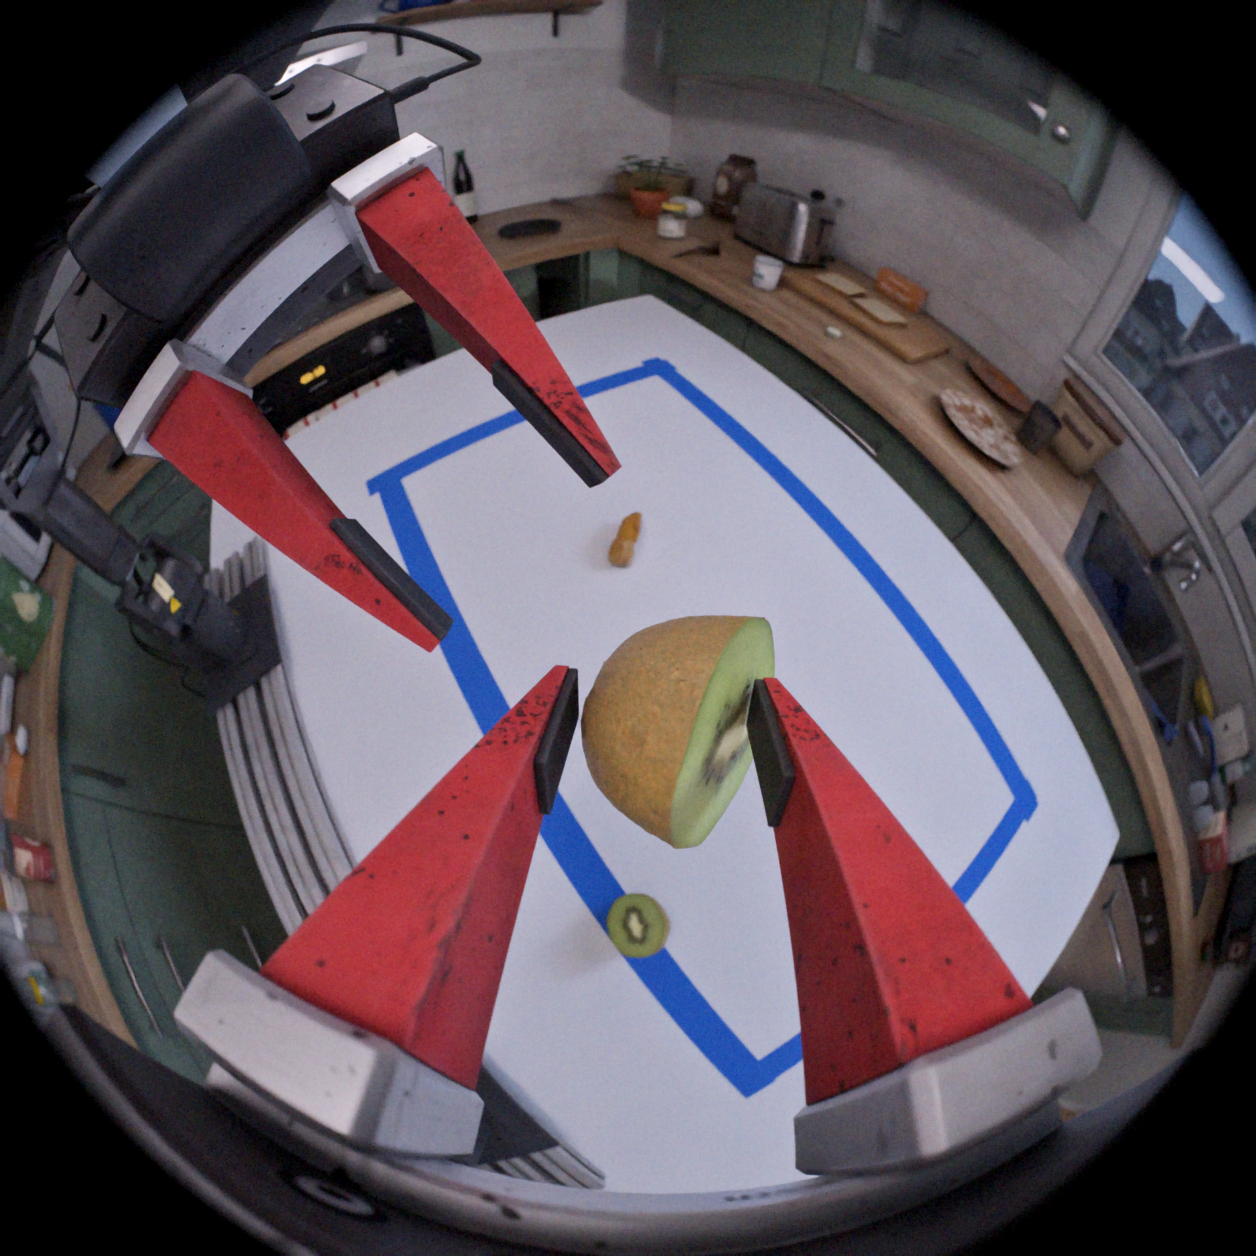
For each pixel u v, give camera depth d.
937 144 0.389
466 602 0.473
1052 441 0.600
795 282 0.727
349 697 0.423
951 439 0.560
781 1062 0.282
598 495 0.538
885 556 0.523
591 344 0.688
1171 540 0.427
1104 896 0.444
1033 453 0.590
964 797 0.397
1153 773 0.331
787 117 0.615
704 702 0.075
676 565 0.501
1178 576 0.462
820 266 0.832
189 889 0.545
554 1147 0.214
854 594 0.497
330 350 0.726
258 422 0.068
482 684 0.437
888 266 0.810
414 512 0.522
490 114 0.655
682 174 1.085
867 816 0.054
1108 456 0.559
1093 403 0.466
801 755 0.069
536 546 0.505
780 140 0.709
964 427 0.572
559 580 0.488
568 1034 0.299
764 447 0.589
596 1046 0.294
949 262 0.649
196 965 0.417
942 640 0.477
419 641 0.080
